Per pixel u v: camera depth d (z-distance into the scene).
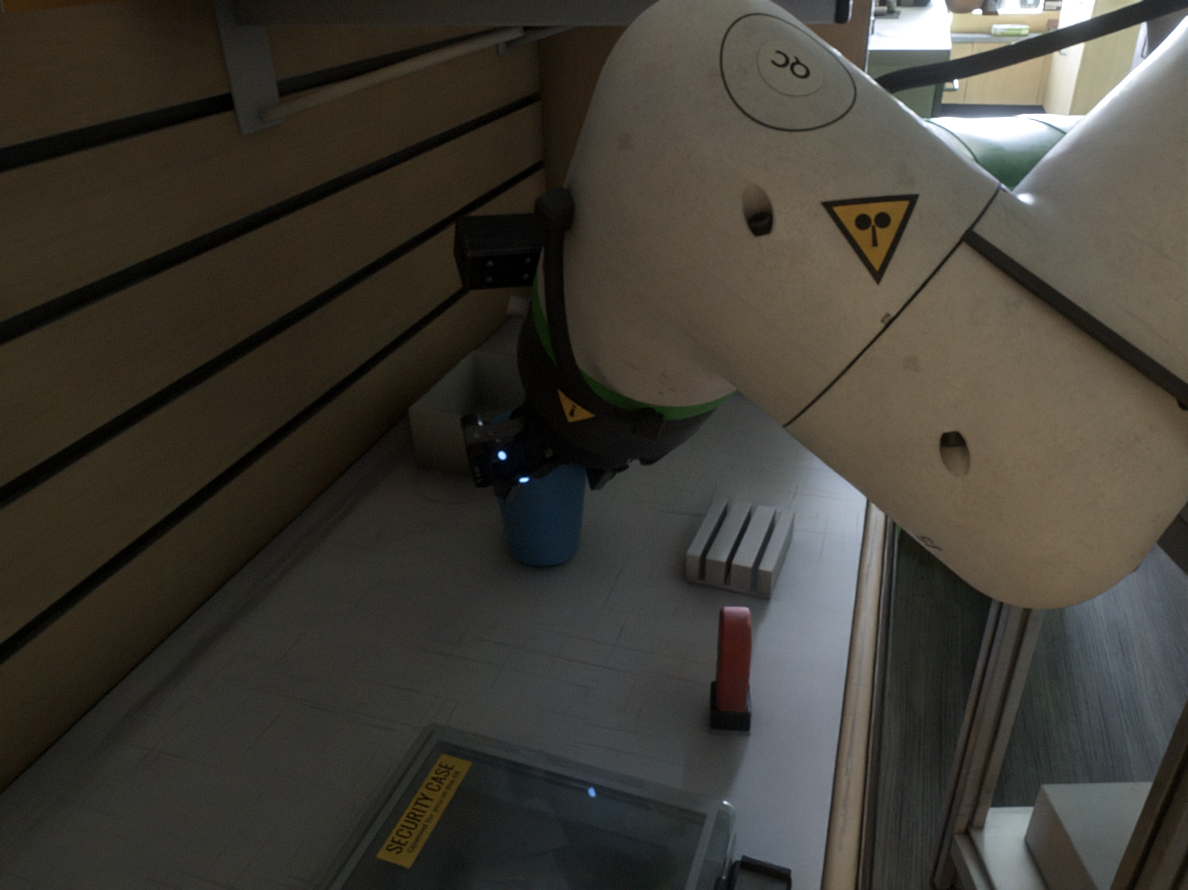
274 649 0.565
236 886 0.423
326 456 0.727
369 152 0.729
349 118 0.697
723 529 0.621
